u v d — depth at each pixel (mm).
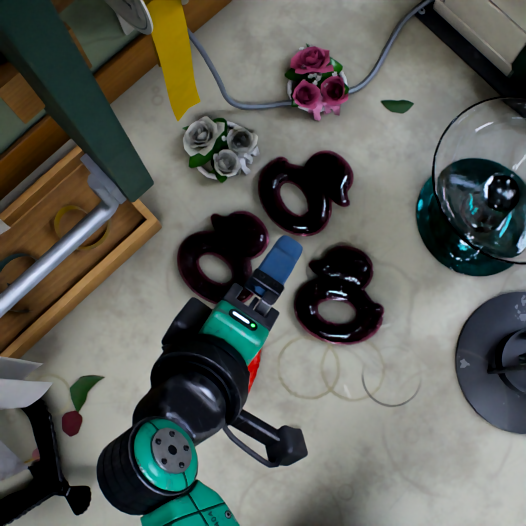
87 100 303
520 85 805
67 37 257
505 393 749
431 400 754
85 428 751
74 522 733
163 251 786
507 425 743
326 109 804
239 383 389
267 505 735
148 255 785
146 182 432
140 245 779
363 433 748
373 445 746
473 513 732
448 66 824
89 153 398
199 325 421
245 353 403
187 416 362
